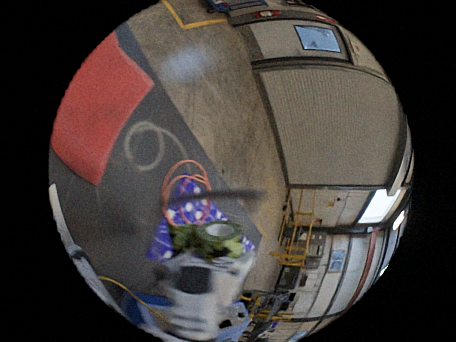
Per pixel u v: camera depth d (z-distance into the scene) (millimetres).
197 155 334
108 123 160
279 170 4618
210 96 1811
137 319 101
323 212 6343
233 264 135
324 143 3646
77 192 126
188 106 1521
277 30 2076
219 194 60
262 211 3470
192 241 219
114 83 155
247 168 2727
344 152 3573
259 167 3204
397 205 4016
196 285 84
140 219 218
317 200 5794
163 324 126
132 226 204
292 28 1905
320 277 5949
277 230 4896
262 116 3331
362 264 5060
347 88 2299
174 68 1289
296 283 6316
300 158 4352
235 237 180
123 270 172
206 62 1685
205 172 358
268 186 3753
